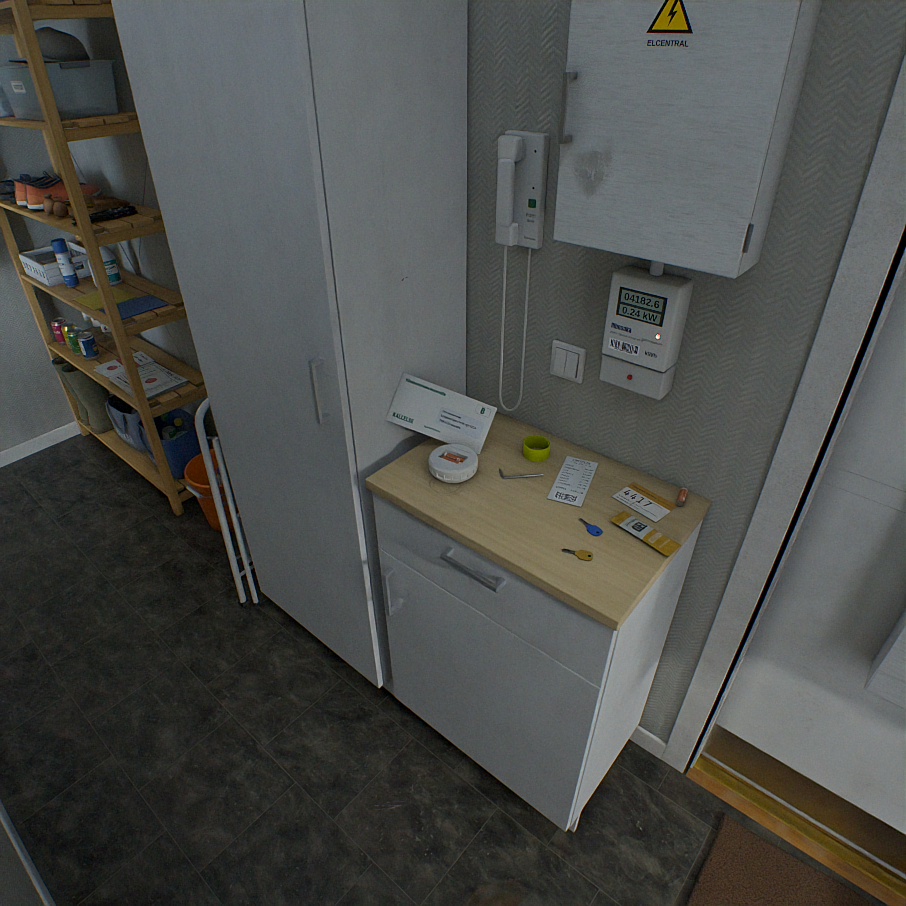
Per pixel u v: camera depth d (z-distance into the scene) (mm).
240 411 1532
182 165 1207
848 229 853
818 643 1266
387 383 1287
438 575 1271
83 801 1570
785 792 1515
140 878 1419
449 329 1382
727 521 1204
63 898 1375
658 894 1389
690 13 765
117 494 2674
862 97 773
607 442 1316
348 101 958
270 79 929
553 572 1048
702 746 1572
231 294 1303
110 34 1890
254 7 882
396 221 1135
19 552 2366
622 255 1103
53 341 2796
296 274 1113
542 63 1038
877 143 785
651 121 860
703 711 1473
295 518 1599
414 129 1084
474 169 1228
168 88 1121
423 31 1016
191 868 1441
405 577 1369
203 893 1395
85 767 1648
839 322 908
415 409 1322
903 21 709
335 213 1022
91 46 2001
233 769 1652
